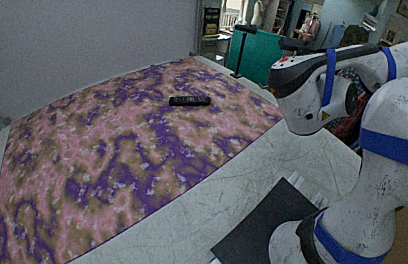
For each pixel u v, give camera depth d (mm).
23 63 511
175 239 342
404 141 72
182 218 381
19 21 392
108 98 733
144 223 364
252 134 605
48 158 465
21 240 258
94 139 546
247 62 1982
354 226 121
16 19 376
